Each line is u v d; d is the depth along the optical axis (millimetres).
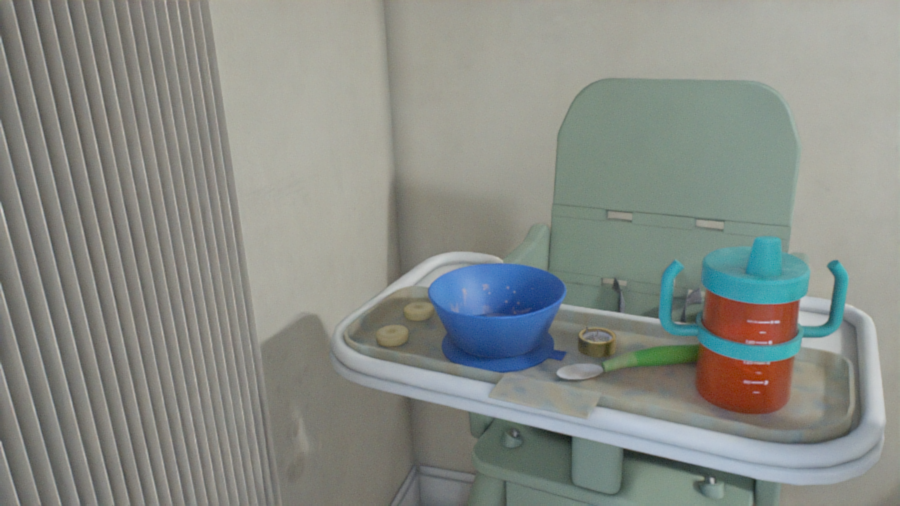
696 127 913
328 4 1050
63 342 491
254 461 721
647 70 1134
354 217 1183
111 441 531
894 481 1233
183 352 608
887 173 1078
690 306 951
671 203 941
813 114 1082
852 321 684
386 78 1264
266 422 735
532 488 802
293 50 969
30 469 463
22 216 445
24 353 465
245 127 879
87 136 493
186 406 610
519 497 813
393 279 1361
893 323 1147
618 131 956
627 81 941
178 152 575
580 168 986
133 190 532
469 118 1251
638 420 534
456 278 698
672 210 942
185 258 592
